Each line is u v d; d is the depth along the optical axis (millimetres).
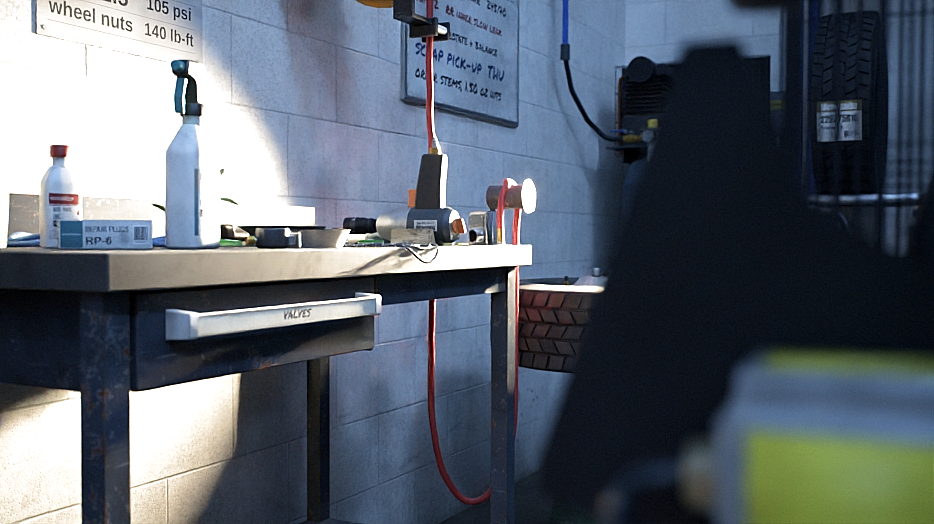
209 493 2142
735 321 312
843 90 3396
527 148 3632
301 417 2432
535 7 3675
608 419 328
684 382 318
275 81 2320
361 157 2650
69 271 1106
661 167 319
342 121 2568
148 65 1963
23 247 1467
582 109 3918
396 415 2835
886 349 295
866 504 242
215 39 2135
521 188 2211
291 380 2394
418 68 2883
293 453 2406
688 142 316
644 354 323
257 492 2287
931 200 551
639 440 324
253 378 2267
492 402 2101
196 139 1355
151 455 1988
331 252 1453
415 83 2869
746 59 308
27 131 1715
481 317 3315
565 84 3957
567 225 4002
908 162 545
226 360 1296
